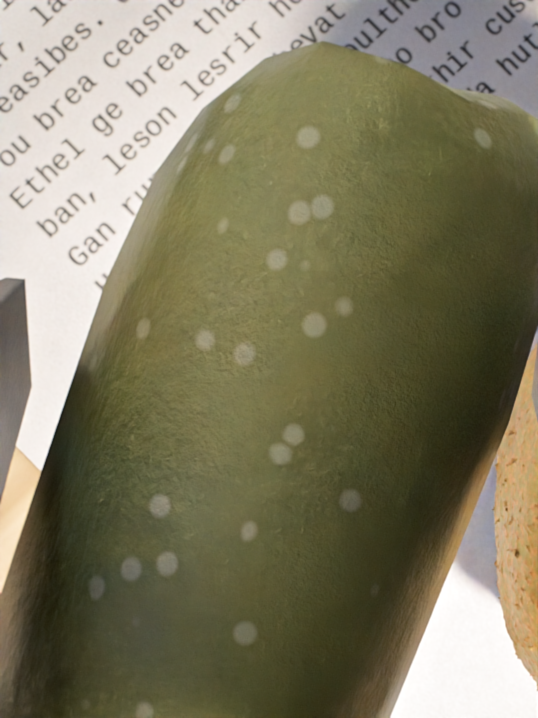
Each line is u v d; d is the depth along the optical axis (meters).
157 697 0.124
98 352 0.133
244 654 0.123
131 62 0.230
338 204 0.123
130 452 0.127
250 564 0.123
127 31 0.230
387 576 0.126
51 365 0.226
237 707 0.123
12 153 0.227
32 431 0.225
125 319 0.130
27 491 0.225
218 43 0.231
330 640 0.124
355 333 0.123
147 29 0.230
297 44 0.233
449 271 0.125
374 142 0.124
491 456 0.136
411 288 0.124
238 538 0.123
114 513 0.127
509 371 0.132
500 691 0.230
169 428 0.125
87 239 0.228
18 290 0.139
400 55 0.234
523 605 0.204
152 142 0.230
